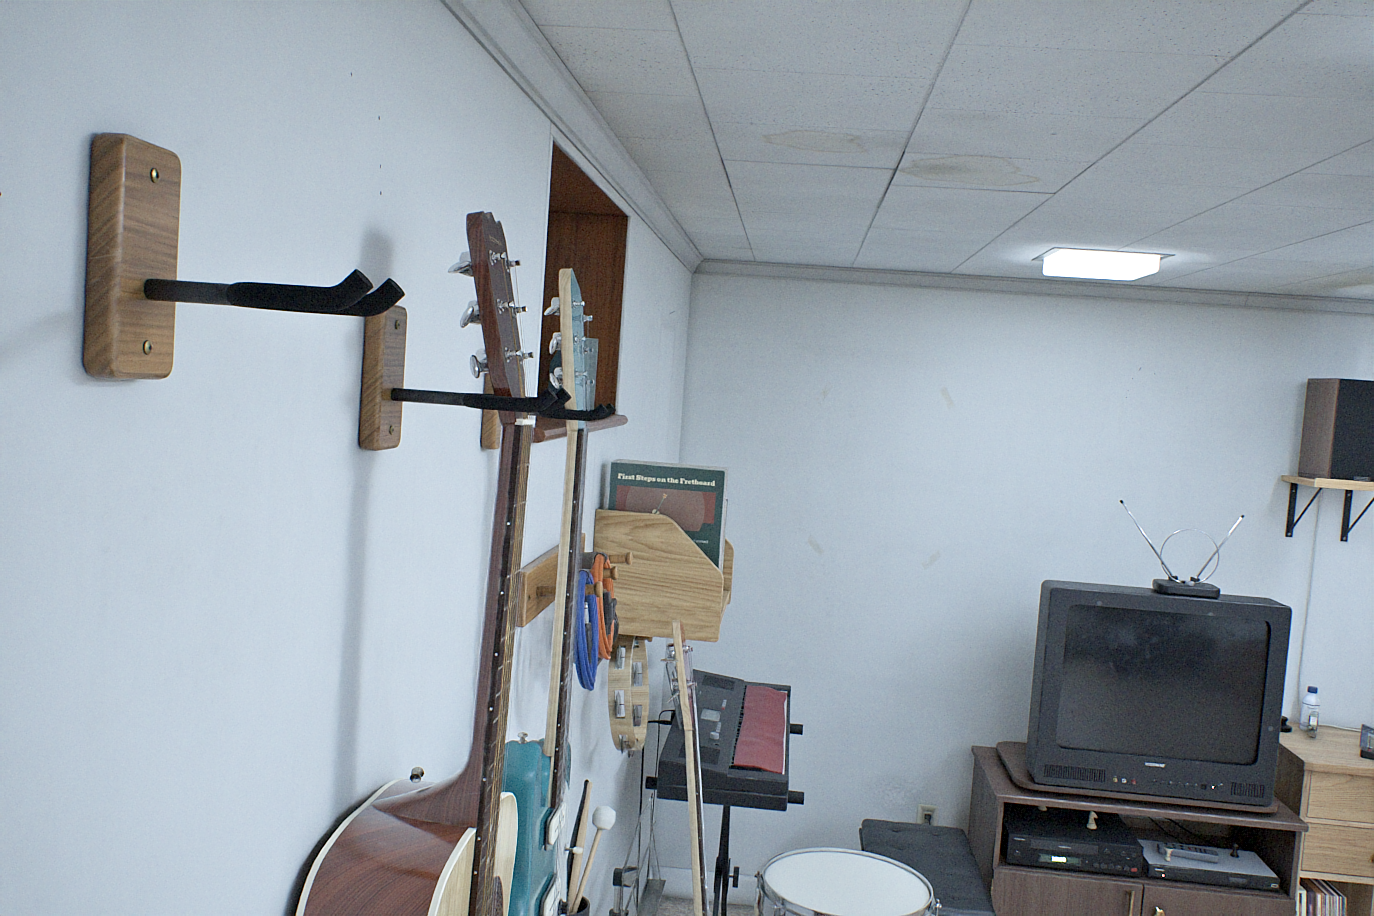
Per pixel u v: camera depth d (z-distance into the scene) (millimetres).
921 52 1413
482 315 1026
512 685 1740
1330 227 2452
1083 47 1348
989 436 3934
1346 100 1490
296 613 943
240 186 797
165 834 763
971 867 3298
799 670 4036
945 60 1442
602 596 1863
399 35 1074
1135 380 3881
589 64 1575
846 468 3982
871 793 4037
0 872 600
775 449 4000
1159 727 3382
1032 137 1820
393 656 1190
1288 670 3890
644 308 2867
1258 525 3872
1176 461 3884
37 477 606
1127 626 3377
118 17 645
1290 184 2040
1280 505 3862
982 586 3964
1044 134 1795
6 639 591
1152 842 3618
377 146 1041
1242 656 3353
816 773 4051
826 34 1368
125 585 695
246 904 892
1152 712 3380
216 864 838
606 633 1904
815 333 3966
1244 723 3364
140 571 710
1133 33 1286
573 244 2548
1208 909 3387
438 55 1187
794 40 1400
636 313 2736
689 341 4006
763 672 4047
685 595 2355
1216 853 3498
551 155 1723
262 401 855
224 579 817
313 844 1016
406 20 1089
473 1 1237
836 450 3982
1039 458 3923
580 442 1453
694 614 2356
